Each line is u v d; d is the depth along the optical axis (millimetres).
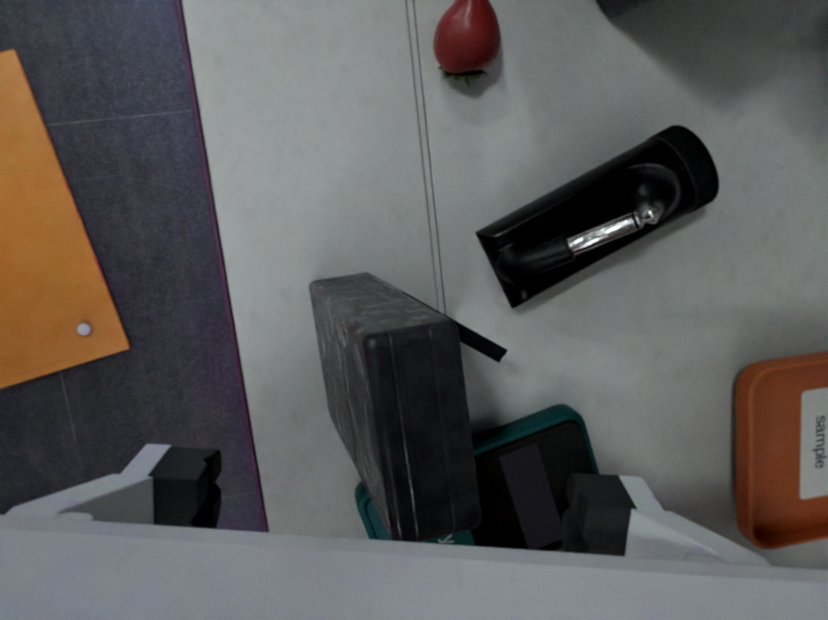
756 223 314
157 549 101
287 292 285
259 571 98
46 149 1087
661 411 323
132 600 91
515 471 300
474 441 303
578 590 99
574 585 100
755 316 323
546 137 291
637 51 291
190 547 102
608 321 311
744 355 325
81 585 93
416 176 285
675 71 295
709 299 317
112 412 1188
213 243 1166
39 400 1164
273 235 280
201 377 1202
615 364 315
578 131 293
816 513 333
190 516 143
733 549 127
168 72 1108
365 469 216
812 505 332
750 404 306
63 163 1106
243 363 287
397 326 184
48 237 1110
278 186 277
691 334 319
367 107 277
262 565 99
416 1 273
